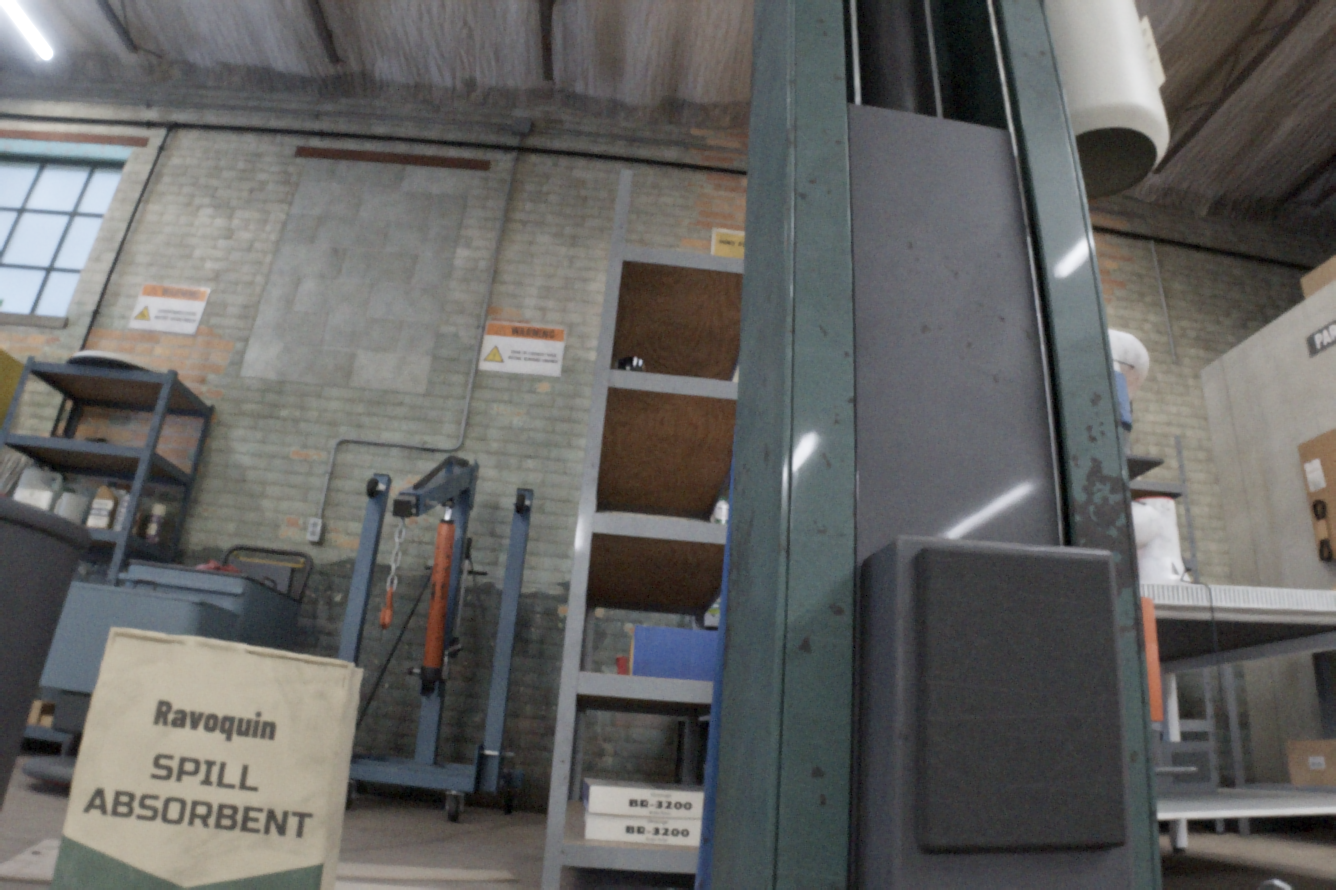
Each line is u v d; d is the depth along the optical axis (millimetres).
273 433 3845
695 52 4278
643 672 1908
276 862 820
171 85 4521
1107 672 505
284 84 4515
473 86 4590
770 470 658
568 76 4544
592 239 4430
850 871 533
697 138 4764
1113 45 911
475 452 3939
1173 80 4015
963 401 672
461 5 4043
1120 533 629
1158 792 2249
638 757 3524
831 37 786
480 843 2336
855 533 622
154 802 803
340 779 907
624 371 2116
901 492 637
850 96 915
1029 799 471
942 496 640
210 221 4217
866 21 946
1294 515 3752
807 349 654
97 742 806
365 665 3520
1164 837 3153
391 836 2262
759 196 886
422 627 3613
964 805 466
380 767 2803
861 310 692
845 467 622
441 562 3252
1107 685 502
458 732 3470
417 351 4086
